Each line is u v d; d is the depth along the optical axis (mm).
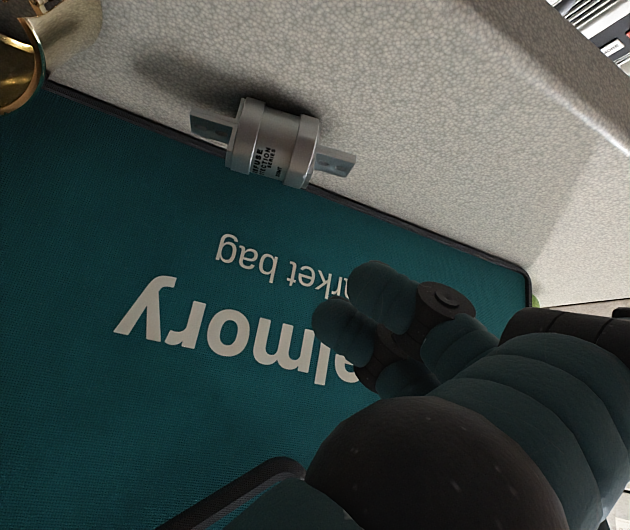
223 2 123
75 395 151
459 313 74
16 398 143
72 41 125
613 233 211
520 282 269
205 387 171
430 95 143
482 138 160
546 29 134
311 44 132
